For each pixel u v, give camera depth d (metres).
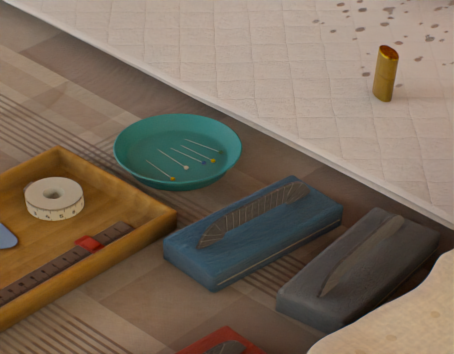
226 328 0.854
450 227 0.967
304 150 1.034
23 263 0.929
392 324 0.816
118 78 1.122
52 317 0.899
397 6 1.182
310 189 0.966
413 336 0.811
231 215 0.907
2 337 0.884
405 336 0.811
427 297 0.834
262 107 1.058
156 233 0.948
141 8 1.177
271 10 1.175
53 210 0.955
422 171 0.999
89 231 0.957
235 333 0.851
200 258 0.906
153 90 1.109
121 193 0.979
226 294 0.917
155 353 0.873
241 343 0.844
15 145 1.045
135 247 0.939
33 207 0.959
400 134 1.034
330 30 1.149
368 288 0.885
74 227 0.960
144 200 0.961
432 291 0.838
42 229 0.958
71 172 1.009
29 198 0.963
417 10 1.178
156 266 0.939
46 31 1.177
